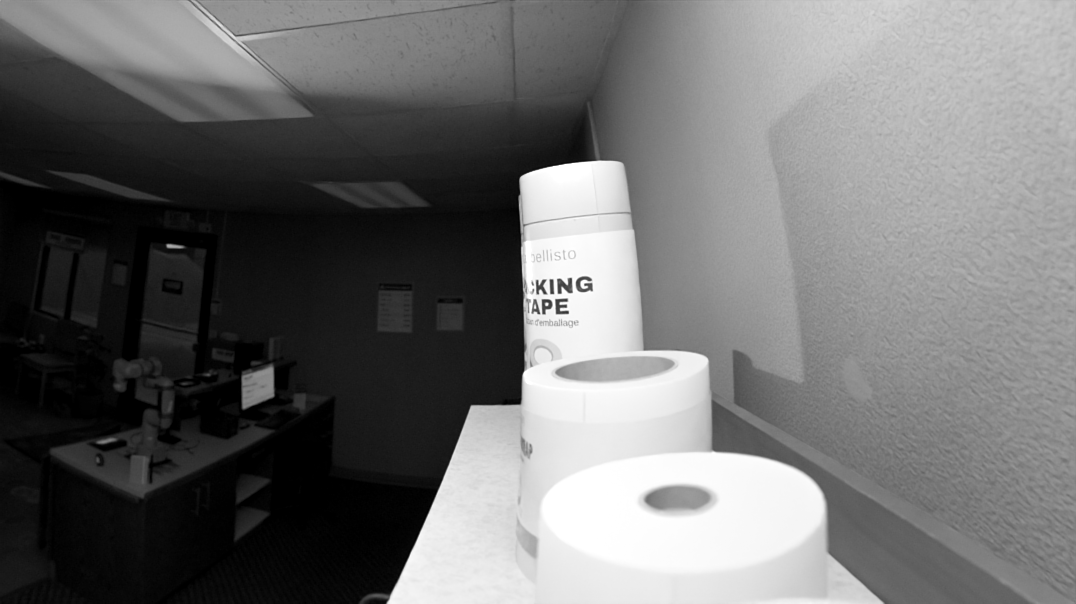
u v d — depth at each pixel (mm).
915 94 182
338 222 4201
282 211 4261
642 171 874
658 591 60
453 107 1476
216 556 1550
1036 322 75
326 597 1365
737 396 367
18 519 1534
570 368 251
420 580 157
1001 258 102
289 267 4108
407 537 1964
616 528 89
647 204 836
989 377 89
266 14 1018
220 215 4604
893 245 187
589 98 1395
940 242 145
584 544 85
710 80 533
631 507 100
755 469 97
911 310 156
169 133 1959
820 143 292
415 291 3657
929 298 144
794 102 336
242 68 1268
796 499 70
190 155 2317
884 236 197
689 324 561
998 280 100
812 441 213
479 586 147
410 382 3248
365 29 1055
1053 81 87
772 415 285
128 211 4964
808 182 306
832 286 247
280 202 3684
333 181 2692
